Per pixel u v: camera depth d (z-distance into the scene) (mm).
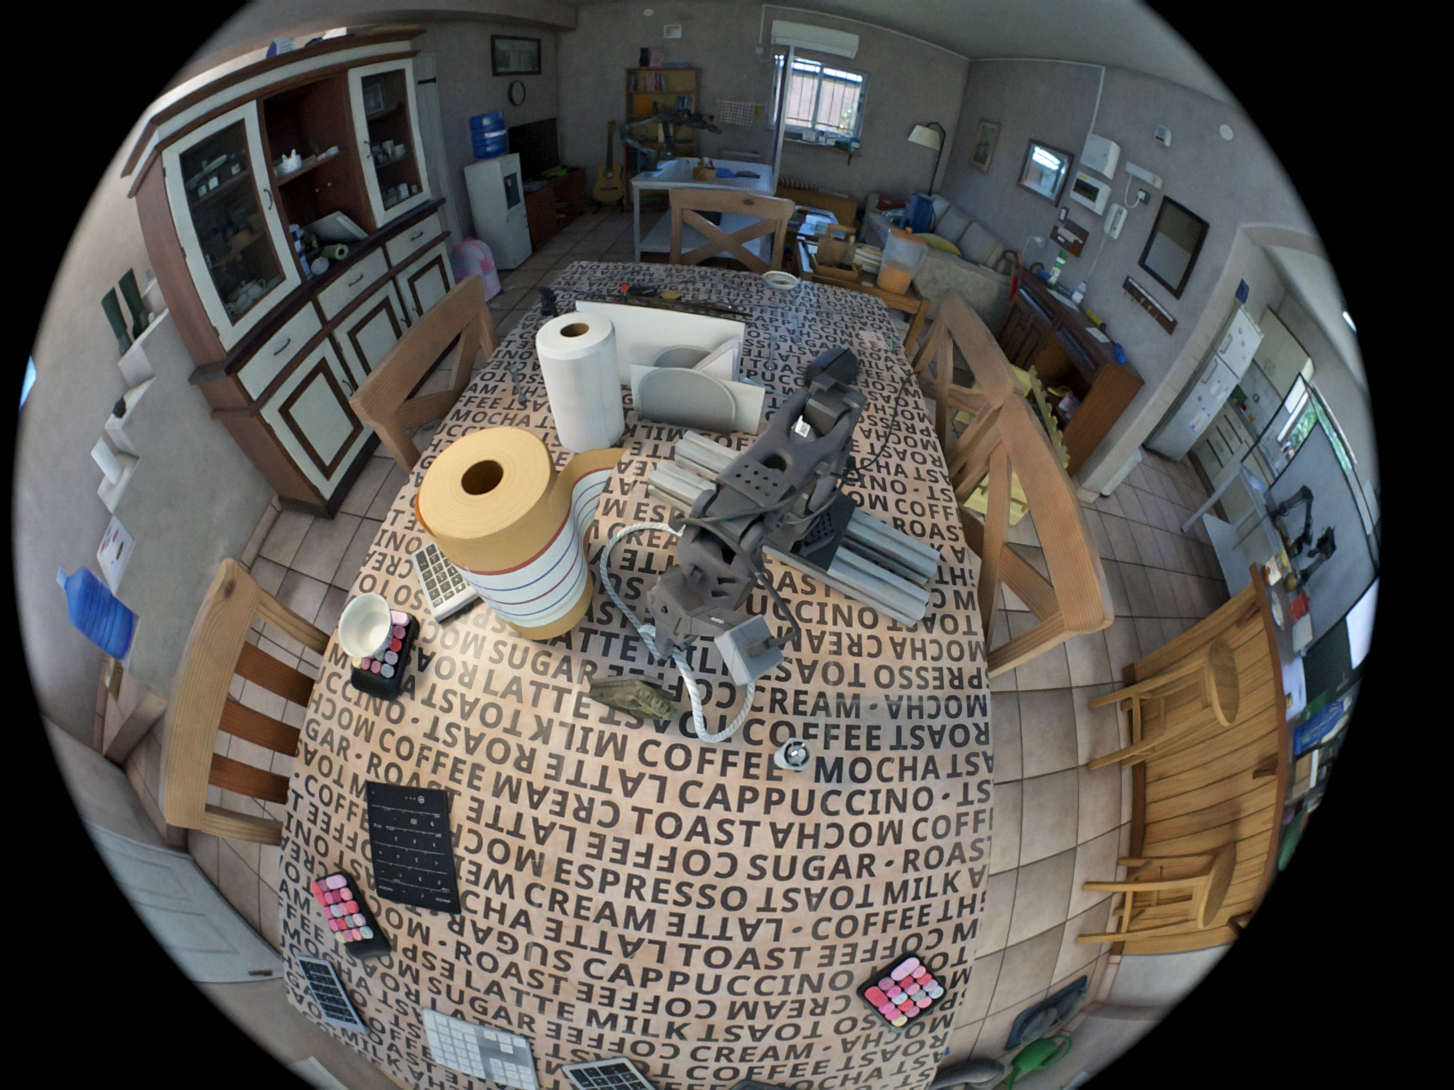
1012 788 997
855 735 458
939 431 965
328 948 192
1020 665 1259
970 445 823
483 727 440
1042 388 1743
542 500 350
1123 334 1286
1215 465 1899
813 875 359
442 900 297
